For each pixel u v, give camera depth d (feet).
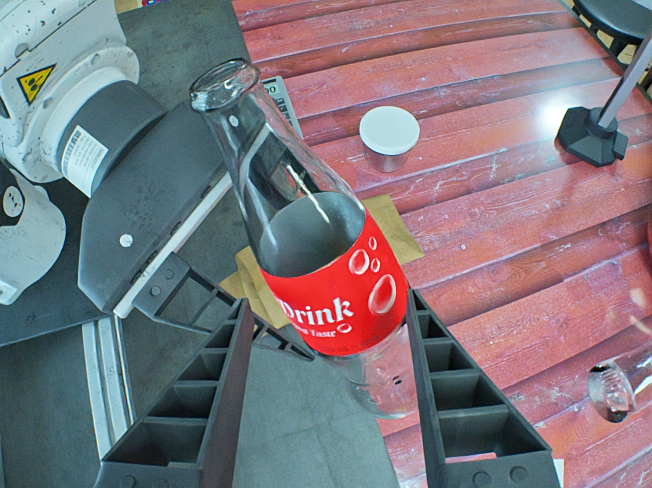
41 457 1.564
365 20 2.802
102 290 0.606
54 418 1.646
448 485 0.325
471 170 2.216
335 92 2.476
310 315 0.590
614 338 1.785
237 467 1.583
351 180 2.188
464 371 0.429
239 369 0.502
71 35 0.523
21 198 1.611
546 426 1.623
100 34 0.582
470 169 2.219
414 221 2.077
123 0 4.944
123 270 0.620
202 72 2.588
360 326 0.606
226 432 0.431
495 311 1.863
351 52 2.643
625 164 2.247
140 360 1.779
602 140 2.181
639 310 1.842
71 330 1.835
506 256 1.987
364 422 1.666
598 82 2.564
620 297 1.877
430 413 0.389
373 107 2.420
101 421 1.531
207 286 0.720
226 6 2.919
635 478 1.486
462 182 2.181
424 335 0.534
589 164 2.242
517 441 0.379
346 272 0.553
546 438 1.599
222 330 0.525
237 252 1.946
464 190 2.158
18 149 0.604
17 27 0.439
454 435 0.405
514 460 0.333
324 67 2.577
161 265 0.658
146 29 2.825
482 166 2.228
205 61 2.637
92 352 1.660
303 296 0.567
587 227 2.056
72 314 1.714
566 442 1.586
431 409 0.392
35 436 1.604
